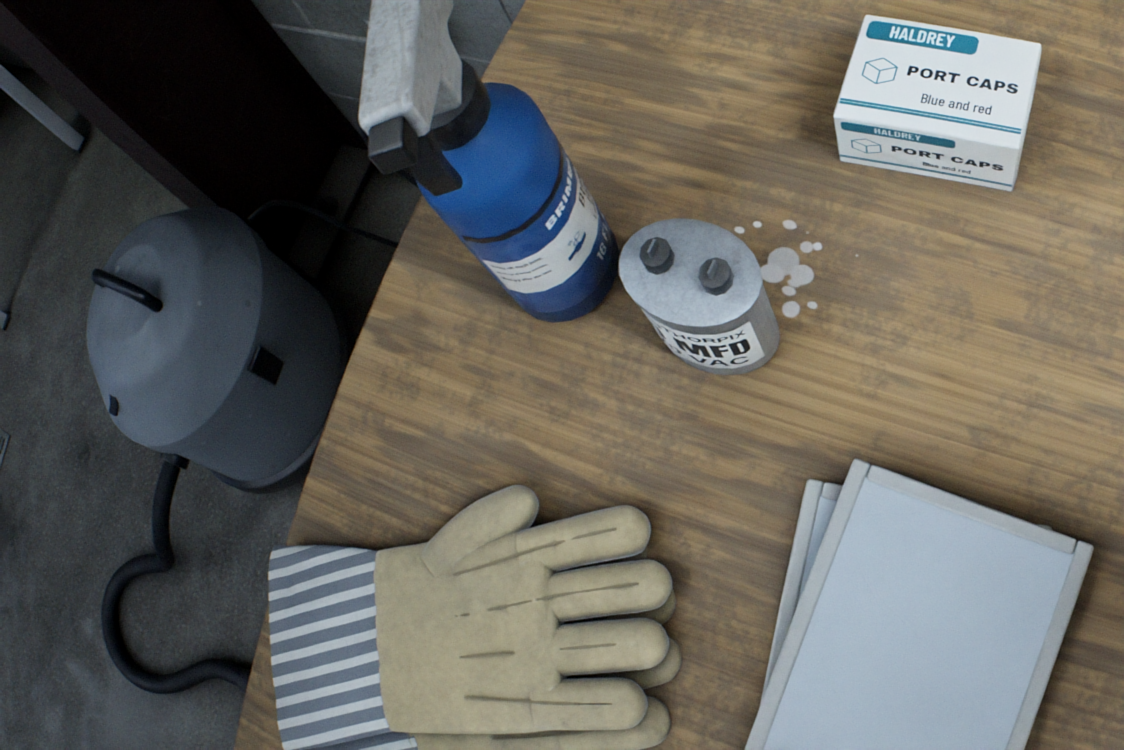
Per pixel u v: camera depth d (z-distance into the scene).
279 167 1.381
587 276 0.540
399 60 0.331
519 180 0.433
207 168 1.200
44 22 0.771
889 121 0.559
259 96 1.269
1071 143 0.619
